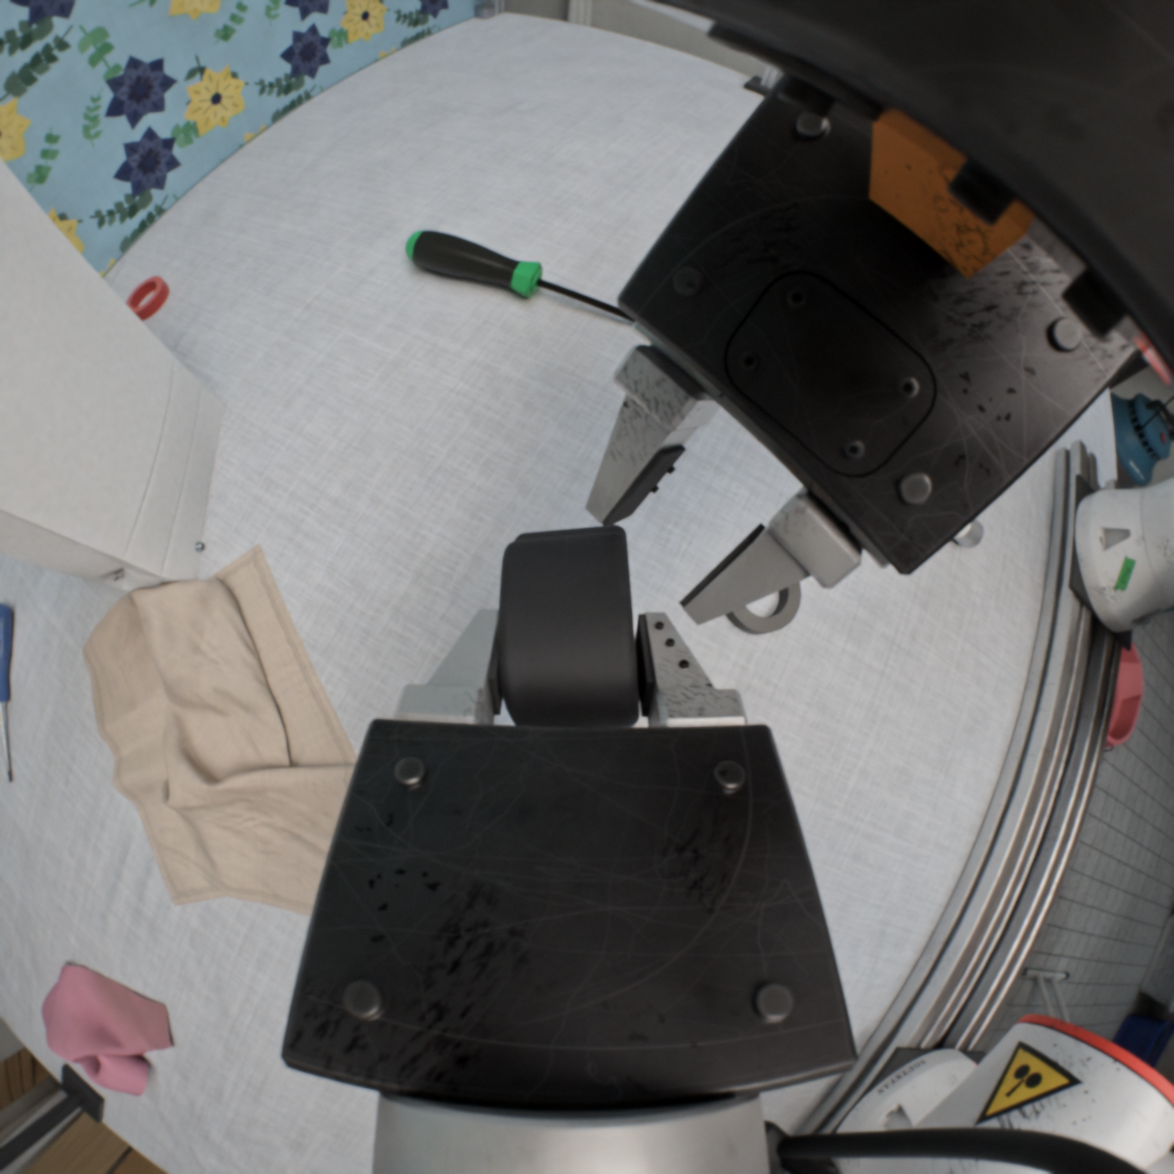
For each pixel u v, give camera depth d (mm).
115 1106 164
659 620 145
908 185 51
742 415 107
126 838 251
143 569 243
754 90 509
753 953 62
